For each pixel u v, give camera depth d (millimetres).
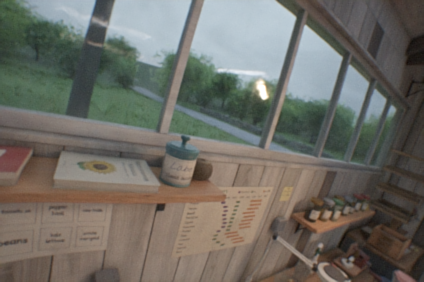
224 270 968
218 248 889
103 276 611
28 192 329
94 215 570
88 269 607
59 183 367
